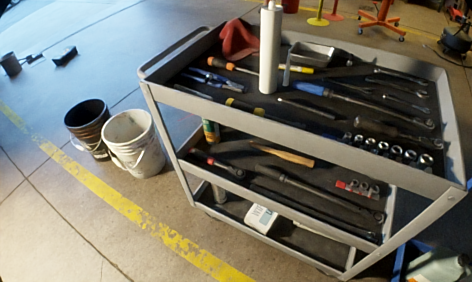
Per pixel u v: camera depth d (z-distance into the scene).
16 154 1.730
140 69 0.703
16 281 1.068
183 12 3.622
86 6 4.523
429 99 0.609
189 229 1.283
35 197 1.450
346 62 0.746
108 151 1.579
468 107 1.855
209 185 1.265
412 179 0.416
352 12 3.380
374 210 0.763
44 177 1.561
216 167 0.916
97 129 1.415
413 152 0.446
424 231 1.186
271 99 0.632
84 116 1.580
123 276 1.123
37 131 1.903
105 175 1.553
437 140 0.473
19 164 1.655
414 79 0.666
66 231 1.288
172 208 1.372
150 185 1.486
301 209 0.768
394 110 0.582
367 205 0.777
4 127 1.984
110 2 4.491
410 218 1.245
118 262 1.171
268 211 1.074
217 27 0.865
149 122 1.456
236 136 1.023
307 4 3.641
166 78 0.721
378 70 0.703
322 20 3.087
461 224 1.182
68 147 1.749
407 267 0.912
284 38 0.838
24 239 1.247
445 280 0.715
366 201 0.787
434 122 0.548
